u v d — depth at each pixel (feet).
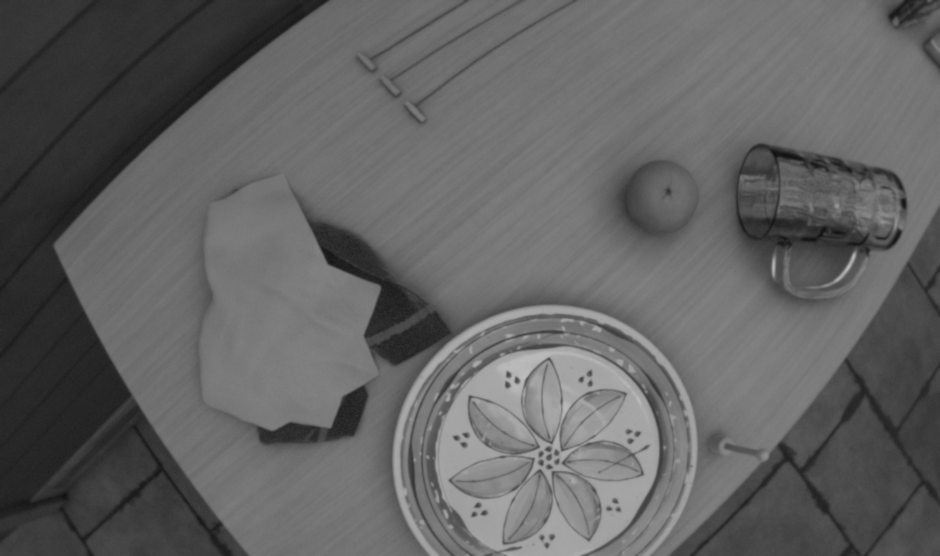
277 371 1.683
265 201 1.838
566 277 1.834
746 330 1.788
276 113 1.964
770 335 1.783
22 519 3.708
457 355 1.715
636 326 1.799
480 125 1.939
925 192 1.878
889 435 4.256
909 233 1.844
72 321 2.567
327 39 2.021
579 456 1.685
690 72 1.976
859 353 4.432
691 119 1.937
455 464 1.687
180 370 1.790
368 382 1.779
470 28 2.010
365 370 1.750
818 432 4.305
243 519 1.691
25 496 3.651
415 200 1.890
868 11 2.062
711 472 1.699
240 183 1.915
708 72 1.976
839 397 4.360
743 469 1.696
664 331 1.794
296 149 1.934
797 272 1.823
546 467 1.679
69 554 4.147
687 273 1.830
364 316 1.779
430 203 1.888
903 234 1.843
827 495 4.178
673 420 1.671
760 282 1.819
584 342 1.739
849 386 4.376
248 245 1.794
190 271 1.857
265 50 2.020
